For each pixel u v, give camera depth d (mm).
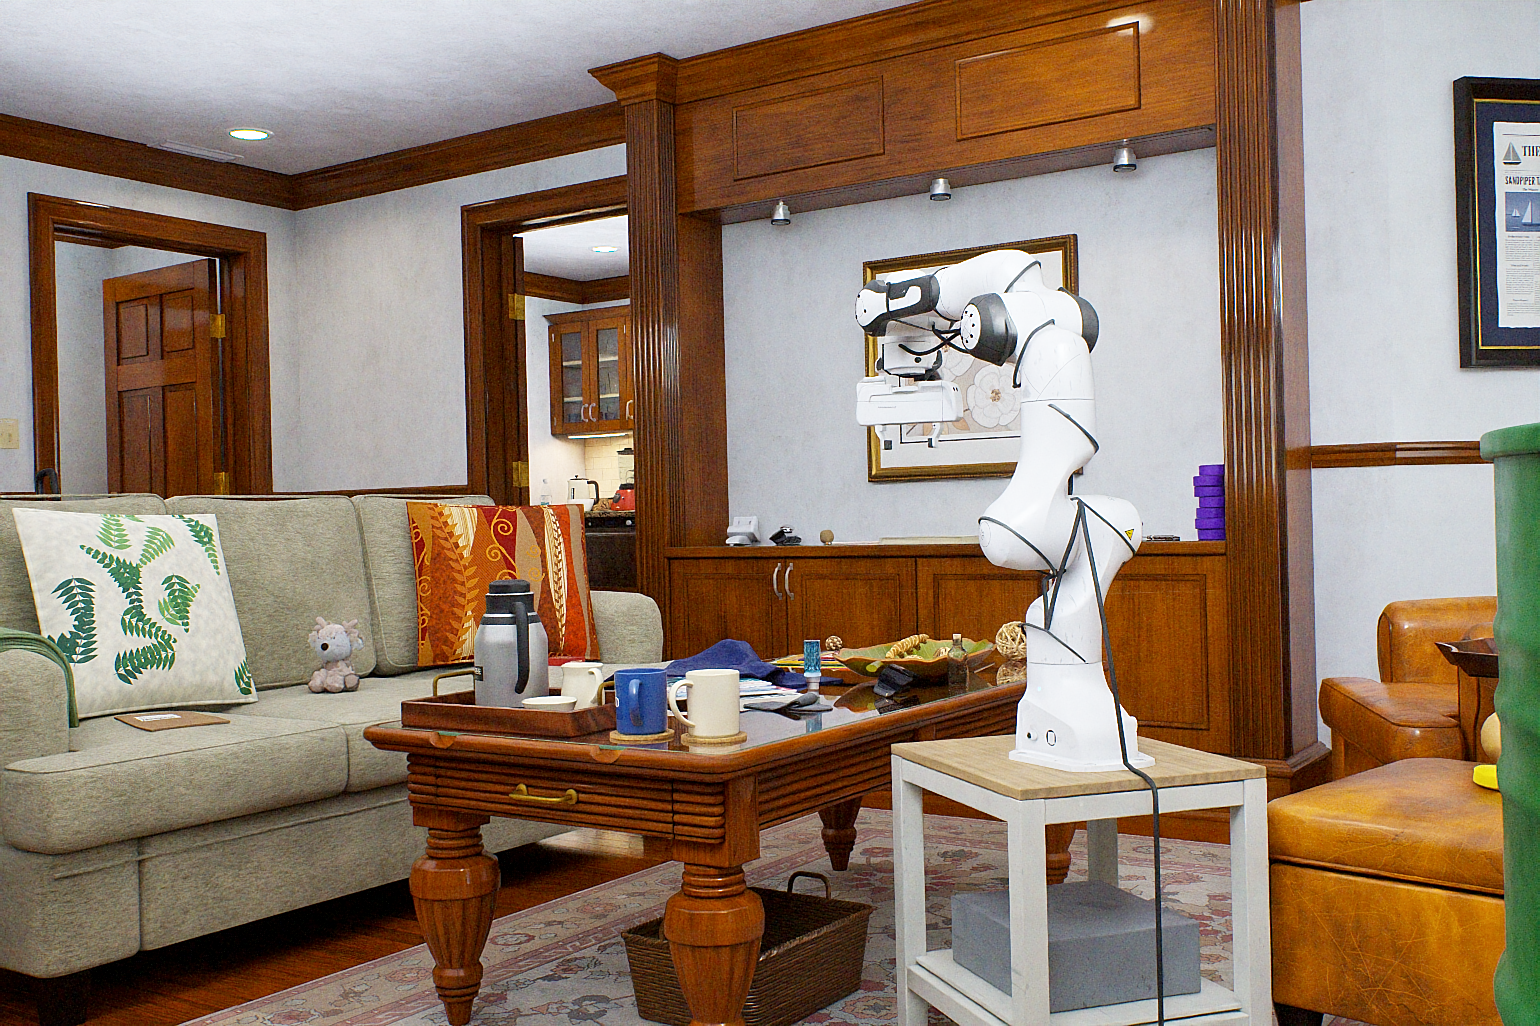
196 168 6230
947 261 4870
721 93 5067
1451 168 4181
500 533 3967
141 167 6061
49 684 2680
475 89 5359
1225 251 4033
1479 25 4200
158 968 2913
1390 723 2889
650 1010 2508
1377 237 4160
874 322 2601
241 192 6463
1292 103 4173
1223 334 4033
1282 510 4012
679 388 5181
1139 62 4259
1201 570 4086
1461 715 2874
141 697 3043
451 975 2490
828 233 5158
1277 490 3966
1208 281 4426
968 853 3699
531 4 4496
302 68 5065
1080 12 4347
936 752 2277
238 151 6152
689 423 5223
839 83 4816
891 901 3258
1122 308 4574
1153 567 4161
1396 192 4147
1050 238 4659
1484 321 4184
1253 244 3991
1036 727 2181
